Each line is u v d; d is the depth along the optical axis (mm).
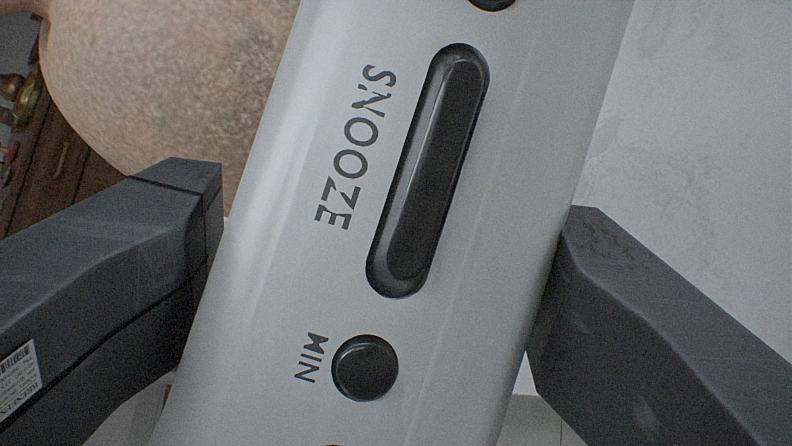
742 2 245
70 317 67
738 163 227
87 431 76
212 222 93
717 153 234
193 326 84
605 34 89
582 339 83
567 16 86
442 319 82
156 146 258
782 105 221
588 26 87
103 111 251
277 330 79
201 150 260
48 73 294
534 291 88
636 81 271
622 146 266
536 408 1045
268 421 79
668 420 70
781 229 209
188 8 239
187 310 86
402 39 81
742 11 244
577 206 98
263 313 79
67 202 1677
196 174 91
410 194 77
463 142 78
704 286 223
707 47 250
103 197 82
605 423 82
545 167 86
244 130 259
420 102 81
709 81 245
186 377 82
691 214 234
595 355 82
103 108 250
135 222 78
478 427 86
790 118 218
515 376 90
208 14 242
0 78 1887
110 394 79
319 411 79
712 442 64
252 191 82
